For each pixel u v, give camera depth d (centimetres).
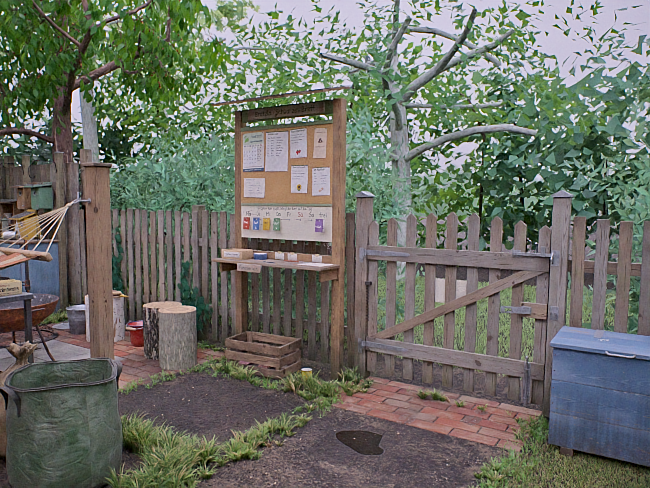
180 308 409.3
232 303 447.4
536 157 928.4
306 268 353.0
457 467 251.9
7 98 549.6
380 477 241.9
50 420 212.1
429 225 345.7
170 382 368.4
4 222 608.1
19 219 547.3
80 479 218.0
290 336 416.2
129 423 279.9
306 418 300.3
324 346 399.0
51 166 582.8
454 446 273.5
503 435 286.6
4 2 498.5
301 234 384.2
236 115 409.9
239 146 410.4
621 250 287.2
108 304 275.2
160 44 594.4
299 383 369.3
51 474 213.0
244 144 407.7
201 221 473.8
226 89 1231.2
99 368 254.4
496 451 267.9
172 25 718.6
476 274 330.9
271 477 241.2
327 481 238.1
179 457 235.2
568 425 259.7
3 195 644.6
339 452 265.9
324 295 395.9
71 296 578.0
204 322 463.1
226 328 453.5
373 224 368.0
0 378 259.6
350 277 382.4
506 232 1093.7
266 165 396.9
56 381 252.0
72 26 625.3
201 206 472.8
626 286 287.2
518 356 320.2
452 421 304.9
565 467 251.0
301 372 373.7
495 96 1082.3
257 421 303.6
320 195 373.0
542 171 997.5
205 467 240.8
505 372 322.9
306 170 377.9
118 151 1394.7
